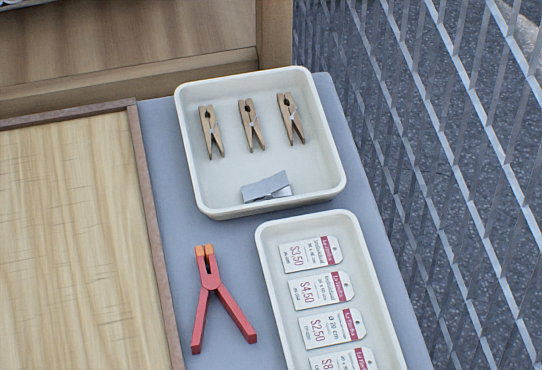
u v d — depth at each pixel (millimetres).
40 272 1000
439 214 1989
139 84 1313
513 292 1876
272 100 1151
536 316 1843
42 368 933
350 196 1068
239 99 1150
